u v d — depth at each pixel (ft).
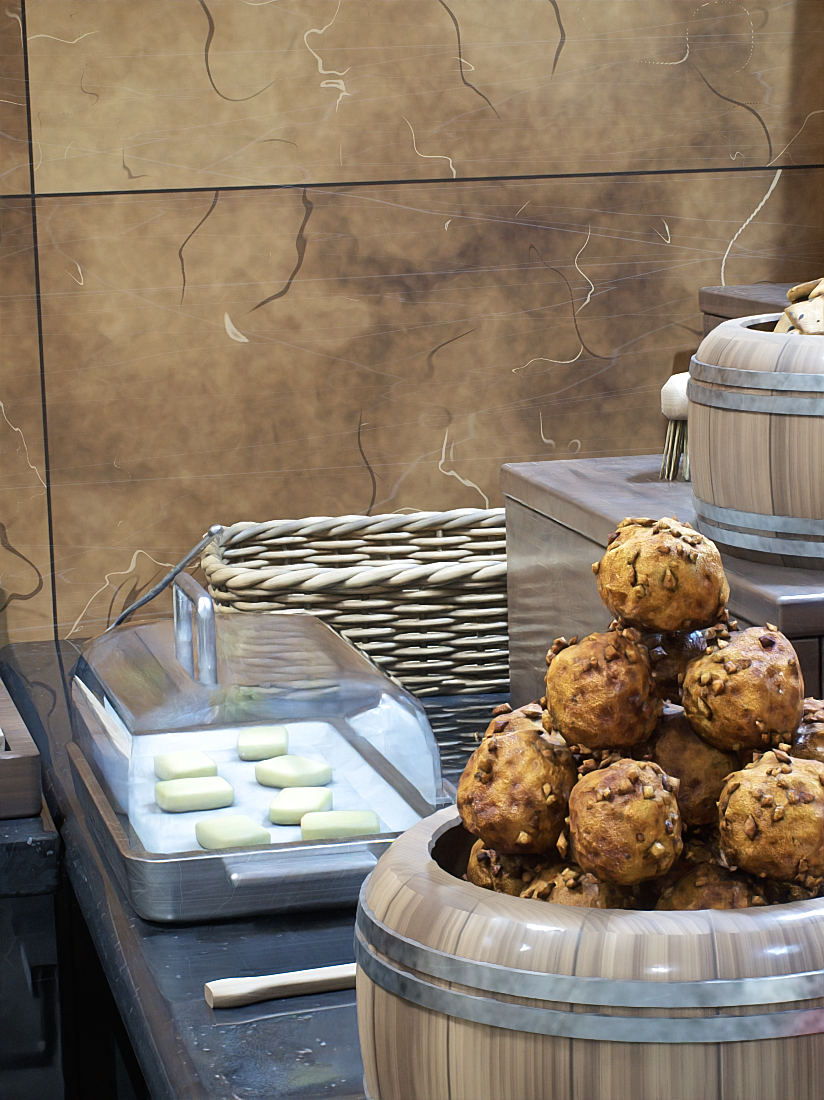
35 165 5.430
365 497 5.674
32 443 5.509
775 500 3.535
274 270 5.563
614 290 5.724
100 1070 5.731
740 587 3.484
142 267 5.505
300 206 5.556
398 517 5.430
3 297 5.454
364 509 5.677
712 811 2.557
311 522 5.411
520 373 5.706
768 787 2.430
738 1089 2.346
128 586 5.594
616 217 5.702
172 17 5.445
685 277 5.753
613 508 4.117
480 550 5.465
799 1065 2.352
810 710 2.679
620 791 2.418
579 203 5.680
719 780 2.556
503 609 4.892
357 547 5.435
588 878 2.519
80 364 5.507
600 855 2.425
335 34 5.520
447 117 5.594
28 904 4.217
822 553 3.511
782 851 2.423
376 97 5.557
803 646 3.378
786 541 3.538
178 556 5.607
